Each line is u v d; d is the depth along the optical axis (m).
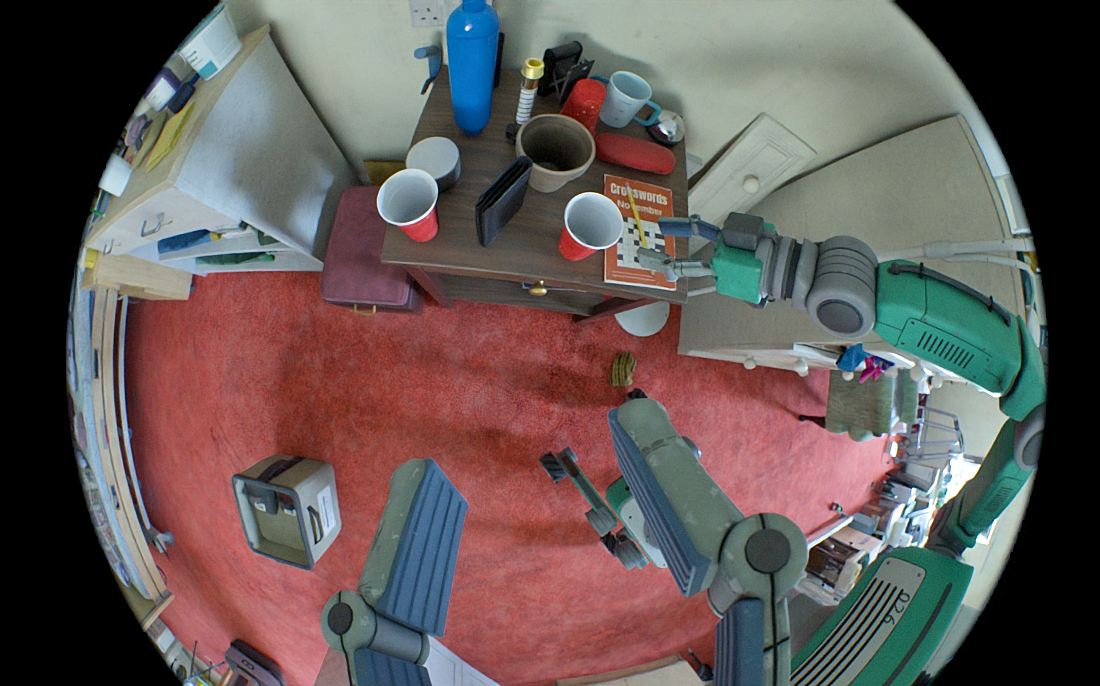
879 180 0.364
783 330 0.714
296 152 0.472
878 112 0.257
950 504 0.184
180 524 0.687
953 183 0.158
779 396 1.385
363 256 0.699
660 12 0.282
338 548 0.960
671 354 1.229
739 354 1.055
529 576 1.134
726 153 0.601
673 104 0.521
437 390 1.044
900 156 0.280
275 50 0.210
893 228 0.360
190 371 0.767
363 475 0.989
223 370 0.828
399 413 1.017
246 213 0.377
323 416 0.951
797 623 0.300
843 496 1.644
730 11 0.231
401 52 0.379
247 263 0.782
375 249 0.706
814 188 0.568
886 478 1.906
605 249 0.487
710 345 1.034
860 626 0.181
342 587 0.957
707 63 0.375
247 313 0.855
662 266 0.312
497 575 1.105
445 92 0.425
